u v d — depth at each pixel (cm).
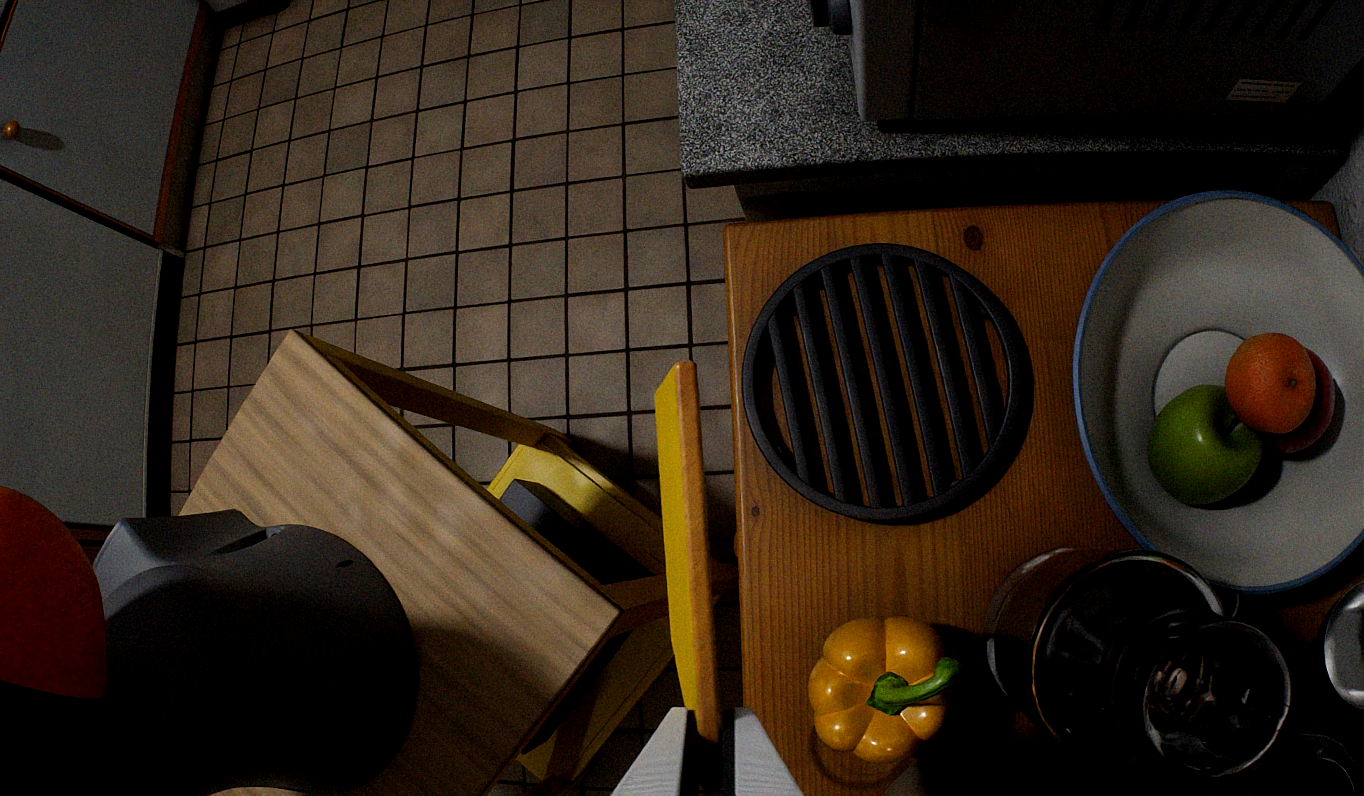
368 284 162.9
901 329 56.1
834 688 46.8
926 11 41.2
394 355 159.5
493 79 164.9
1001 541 54.6
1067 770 40.5
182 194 174.0
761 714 55.7
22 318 123.1
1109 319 50.9
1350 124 48.7
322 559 66.4
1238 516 49.3
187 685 48.2
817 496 55.5
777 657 56.1
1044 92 49.2
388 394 90.6
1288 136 50.5
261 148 174.1
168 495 165.7
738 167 57.3
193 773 46.7
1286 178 56.1
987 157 55.1
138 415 154.9
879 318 58.2
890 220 59.0
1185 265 51.4
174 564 57.8
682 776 13.3
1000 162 55.8
